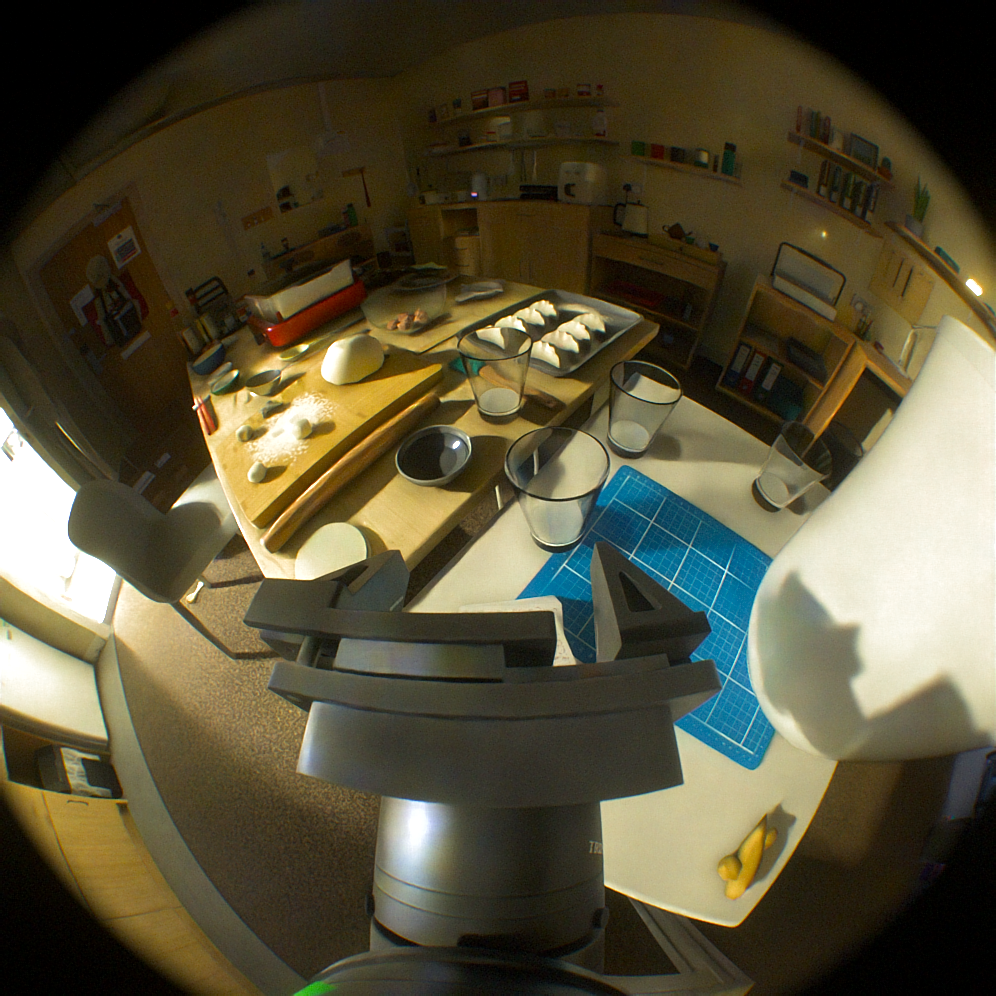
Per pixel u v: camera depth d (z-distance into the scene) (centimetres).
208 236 111.9
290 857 50.7
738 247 110.0
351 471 33.9
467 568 31.1
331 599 7.6
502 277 197.1
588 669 6.6
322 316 61.1
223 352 61.4
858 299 71.9
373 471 36.1
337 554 29.4
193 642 93.0
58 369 54.1
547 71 66.1
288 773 69.5
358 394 42.0
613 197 133.8
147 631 93.4
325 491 32.3
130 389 126.0
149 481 112.2
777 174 57.3
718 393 157.5
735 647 24.1
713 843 14.1
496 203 148.8
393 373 44.1
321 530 31.1
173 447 117.9
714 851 13.5
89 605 90.9
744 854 11.6
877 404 97.7
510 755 5.0
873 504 9.3
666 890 12.2
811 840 34.8
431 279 73.1
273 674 5.9
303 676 5.9
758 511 32.2
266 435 39.4
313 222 170.4
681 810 16.9
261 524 32.3
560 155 124.6
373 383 43.2
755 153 55.5
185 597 104.5
